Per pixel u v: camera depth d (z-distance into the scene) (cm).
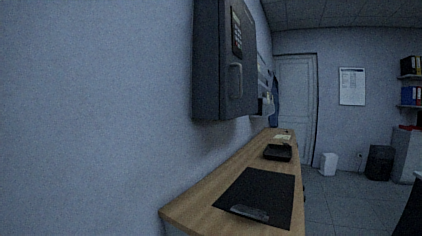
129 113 29.4
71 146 19.1
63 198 17.0
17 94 11.7
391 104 153.1
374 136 173.0
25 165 12.6
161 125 37.9
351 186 154.8
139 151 32.0
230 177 57.6
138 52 29.8
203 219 33.7
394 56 140.4
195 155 52.3
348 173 192.2
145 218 32.6
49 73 15.4
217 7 39.2
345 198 133.8
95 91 22.6
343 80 195.9
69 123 18.8
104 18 21.6
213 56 41.7
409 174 112.6
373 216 92.2
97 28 20.9
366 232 78.3
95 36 20.9
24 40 11.3
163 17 34.5
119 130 27.5
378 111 167.2
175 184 43.2
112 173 25.9
